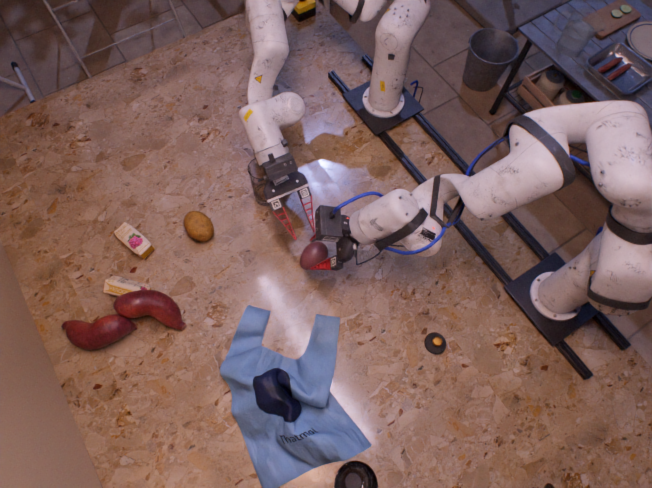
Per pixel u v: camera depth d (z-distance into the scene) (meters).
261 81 1.127
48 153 1.340
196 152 1.349
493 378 1.104
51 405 0.988
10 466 0.746
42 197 1.281
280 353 1.119
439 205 0.919
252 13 1.067
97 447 1.031
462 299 1.182
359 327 1.147
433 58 2.478
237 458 1.025
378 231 0.899
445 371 1.107
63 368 1.099
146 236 1.238
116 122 1.388
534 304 1.145
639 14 1.903
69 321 1.107
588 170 2.022
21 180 1.304
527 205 2.124
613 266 0.775
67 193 1.288
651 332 1.894
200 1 2.626
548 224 2.087
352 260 1.219
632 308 0.828
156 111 1.406
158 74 1.465
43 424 0.914
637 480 1.020
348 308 1.166
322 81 1.465
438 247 0.894
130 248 1.188
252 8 1.065
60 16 2.564
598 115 0.711
